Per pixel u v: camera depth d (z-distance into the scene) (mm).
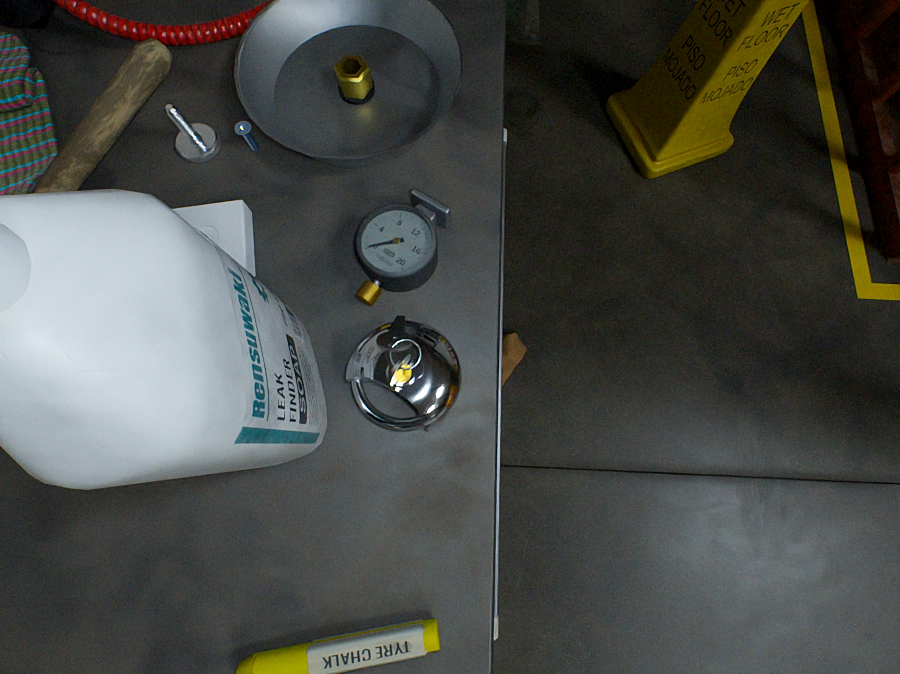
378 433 259
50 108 309
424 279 272
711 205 1318
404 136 304
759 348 1210
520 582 1054
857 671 1019
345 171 303
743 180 1342
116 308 110
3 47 317
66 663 228
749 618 1043
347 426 260
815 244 1292
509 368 1152
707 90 1098
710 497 1110
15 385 95
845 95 1428
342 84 295
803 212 1318
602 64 1442
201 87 318
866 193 1338
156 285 123
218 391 135
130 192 135
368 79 300
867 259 1283
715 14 998
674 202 1319
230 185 299
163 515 246
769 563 1074
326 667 217
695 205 1317
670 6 1509
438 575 241
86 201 117
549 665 1012
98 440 110
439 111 295
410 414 262
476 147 309
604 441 1140
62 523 244
